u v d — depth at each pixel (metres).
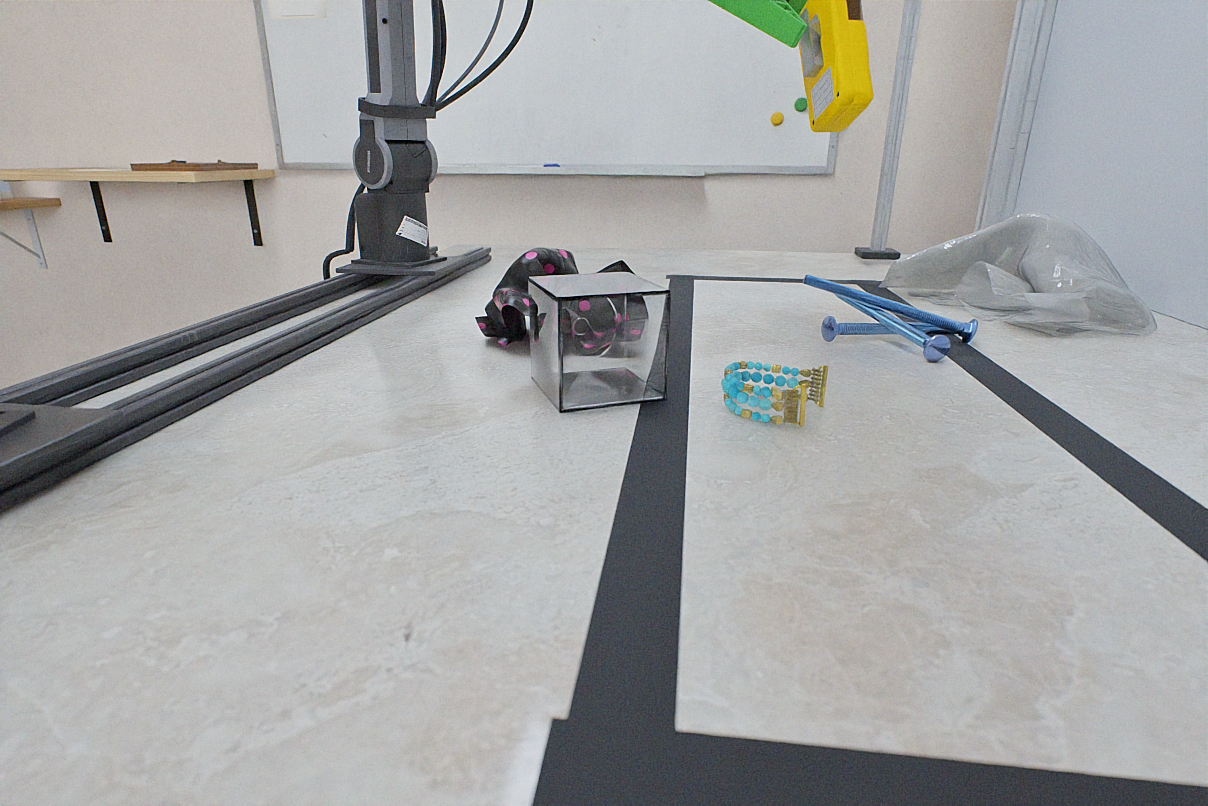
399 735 0.197
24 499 0.329
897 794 0.179
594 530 0.305
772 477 0.355
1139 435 0.411
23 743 0.194
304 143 1.738
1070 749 0.193
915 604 0.255
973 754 0.192
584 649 0.231
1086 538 0.300
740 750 0.192
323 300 0.749
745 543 0.295
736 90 1.559
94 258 1.945
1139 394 0.482
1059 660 0.227
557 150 1.658
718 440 0.401
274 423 0.423
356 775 0.184
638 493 0.338
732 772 0.185
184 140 1.791
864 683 0.217
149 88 1.756
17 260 1.982
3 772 0.184
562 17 1.557
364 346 0.592
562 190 1.700
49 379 0.438
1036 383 0.505
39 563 0.278
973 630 0.242
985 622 0.246
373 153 0.796
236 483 0.346
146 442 0.394
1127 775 0.185
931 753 0.192
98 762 0.188
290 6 1.629
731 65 1.543
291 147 1.746
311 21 1.635
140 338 2.014
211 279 1.917
